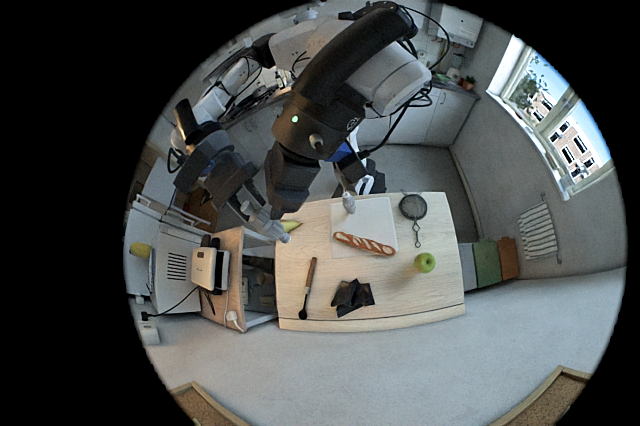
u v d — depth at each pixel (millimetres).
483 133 900
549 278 500
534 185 570
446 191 1443
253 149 1124
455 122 1109
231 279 399
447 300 515
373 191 1245
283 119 88
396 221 579
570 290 222
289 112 83
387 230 571
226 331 323
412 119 1137
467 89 693
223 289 357
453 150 1495
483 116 792
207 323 316
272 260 766
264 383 152
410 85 71
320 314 506
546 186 468
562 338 92
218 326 336
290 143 105
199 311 344
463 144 1262
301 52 113
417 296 521
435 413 106
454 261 546
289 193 156
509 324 288
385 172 1482
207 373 85
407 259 549
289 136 100
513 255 821
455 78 697
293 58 128
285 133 97
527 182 627
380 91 83
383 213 585
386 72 63
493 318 374
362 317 505
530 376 81
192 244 355
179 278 251
